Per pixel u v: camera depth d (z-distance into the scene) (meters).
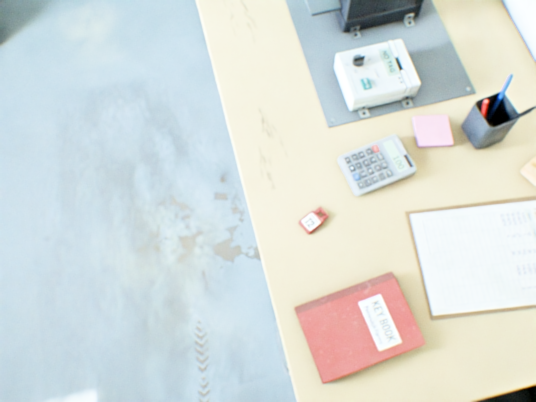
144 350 1.757
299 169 1.176
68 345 1.772
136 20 2.306
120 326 1.790
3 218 1.961
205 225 1.922
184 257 1.874
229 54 1.306
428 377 0.997
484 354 1.009
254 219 1.133
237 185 1.980
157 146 2.057
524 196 1.132
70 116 2.125
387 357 0.998
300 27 1.327
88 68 2.214
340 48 1.297
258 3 1.366
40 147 2.074
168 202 1.963
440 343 1.020
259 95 1.256
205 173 2.004
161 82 2.174
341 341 1.012
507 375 0.993
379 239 1.106
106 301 1.825
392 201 1.138
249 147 1.202
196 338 1.766
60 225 1.942
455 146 1.184
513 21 1.320
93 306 1.820
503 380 0.990
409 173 1.143
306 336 1.018
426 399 0.982
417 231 1.105
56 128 2.105
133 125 2.098
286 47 1.308
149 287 1.839
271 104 1.245
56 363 1.750
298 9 1.349
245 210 1.939
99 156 2.049
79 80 2.192
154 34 2.272
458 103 1.228
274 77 1.274
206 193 1.971
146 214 1.947
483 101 1.134
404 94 1.212
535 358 1.003
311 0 1.279
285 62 1.290
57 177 2.020
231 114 1.238
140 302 1.820
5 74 2.217
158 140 2.067
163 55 2.227
